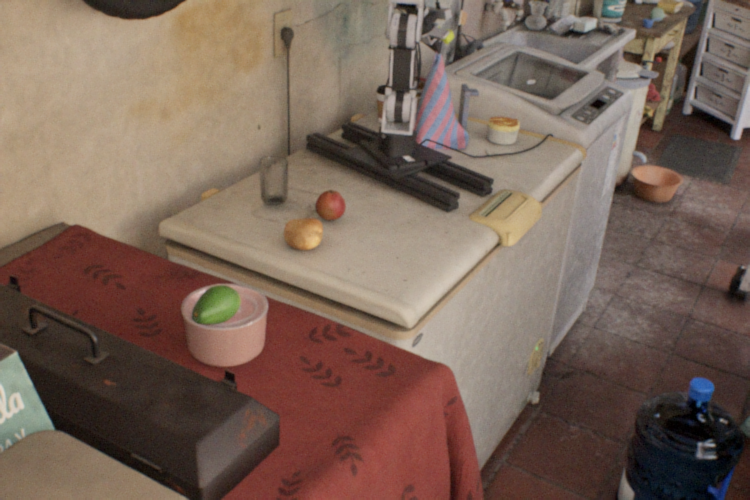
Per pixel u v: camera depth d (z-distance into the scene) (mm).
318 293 1722
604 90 2869
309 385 1340
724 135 5228
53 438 1010
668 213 4198
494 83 2683
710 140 5137
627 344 3166
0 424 1020
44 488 939
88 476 959
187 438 1088
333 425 1255
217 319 1287
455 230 1933
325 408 1292
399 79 2084
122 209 1950
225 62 2117
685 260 3771
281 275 1756
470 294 1920
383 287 1697
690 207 4269
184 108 2034
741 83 5078
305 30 2379
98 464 976
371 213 1985
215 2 2020
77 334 1273
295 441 1225
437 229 1933
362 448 1208
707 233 4021
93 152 1822
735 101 5125
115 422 1135
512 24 3715
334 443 1219
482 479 2505
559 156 2366
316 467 1174
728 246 3915
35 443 1001
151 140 1967
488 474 2525
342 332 1461
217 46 2073
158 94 1943
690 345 3182
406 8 2001
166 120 1992
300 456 1198
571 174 2387
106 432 1137
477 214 2001
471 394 2164
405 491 1295
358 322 1695
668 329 3271
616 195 4350
